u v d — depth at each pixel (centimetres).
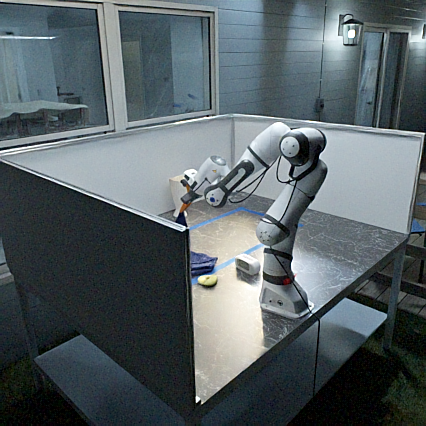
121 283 126.8
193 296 175.7
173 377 119.7
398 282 237.7
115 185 238.7
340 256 207.7
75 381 204.2
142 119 283.1
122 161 238.5
